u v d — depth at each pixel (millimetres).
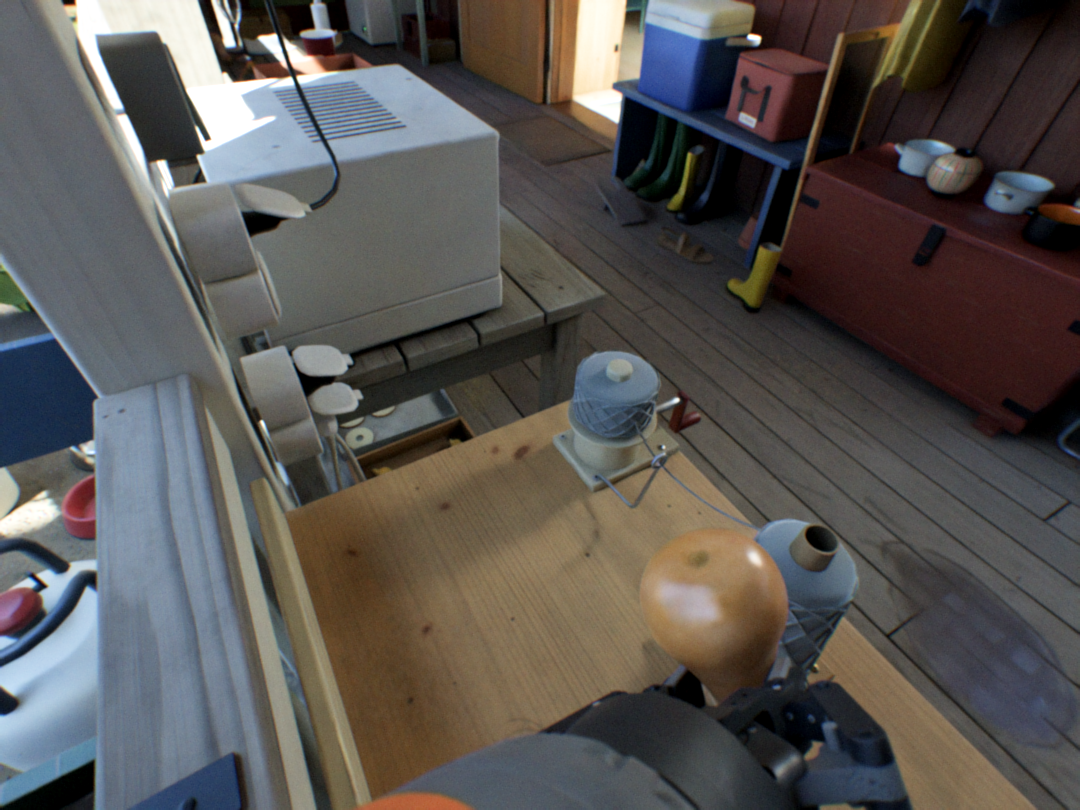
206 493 371
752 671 259
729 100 2351
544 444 631
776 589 252
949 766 412
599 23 3681
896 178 1758
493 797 103
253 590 385
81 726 878
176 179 1053
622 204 2573
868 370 1832
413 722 427
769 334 1963
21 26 301
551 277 824
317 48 1484
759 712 215
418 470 602
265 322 481
